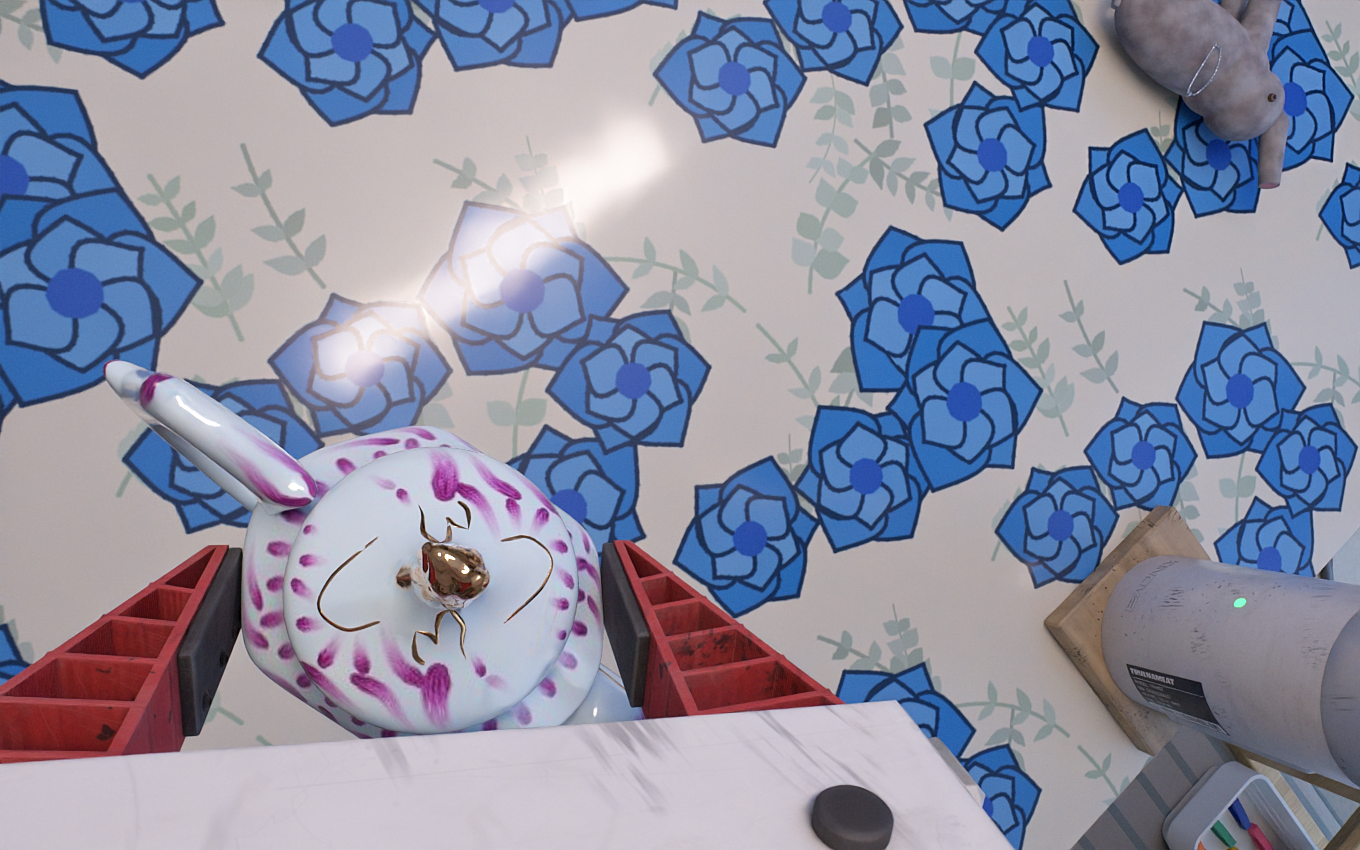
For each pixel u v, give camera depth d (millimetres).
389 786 66
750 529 481
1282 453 576
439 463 136
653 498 468
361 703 125
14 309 394
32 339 396
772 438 485
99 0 405
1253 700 417
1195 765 1029
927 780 73
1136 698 514
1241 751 1022
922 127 512
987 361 520
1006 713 520
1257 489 570
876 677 499
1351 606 394
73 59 401
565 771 69
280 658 136
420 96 441
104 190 404
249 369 419
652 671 132
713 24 480
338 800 64
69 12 401
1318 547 582
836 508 494
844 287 497
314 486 133
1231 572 470
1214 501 561
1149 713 528
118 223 405
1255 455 570
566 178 459
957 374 515
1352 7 597
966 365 516
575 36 461
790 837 65
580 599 153
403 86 439
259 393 420
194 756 66
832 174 497
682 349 473
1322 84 589
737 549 479
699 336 476
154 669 109
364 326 432
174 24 412
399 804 64
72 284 400
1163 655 472
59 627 397
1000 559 520
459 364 444
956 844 66
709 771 71
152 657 120
